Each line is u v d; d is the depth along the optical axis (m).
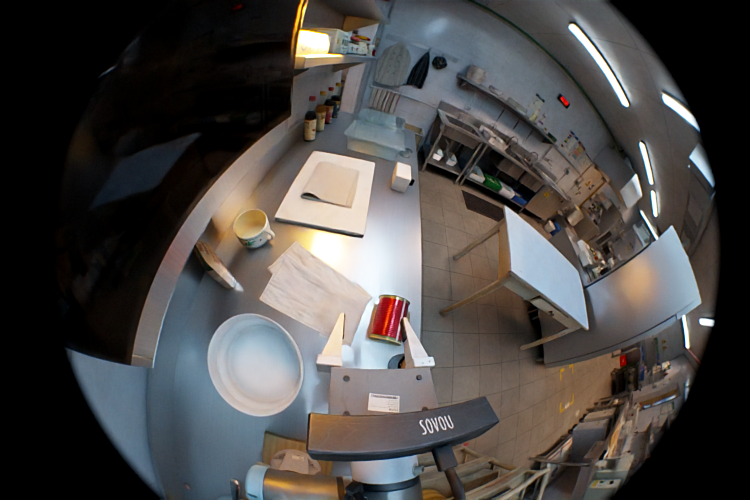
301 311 0.460
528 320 1.751
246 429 0.238
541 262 1.031
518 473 0.298
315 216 0.611
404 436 0.071
